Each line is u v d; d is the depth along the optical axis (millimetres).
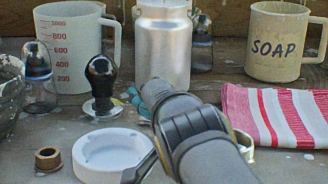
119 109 638
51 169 505
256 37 761
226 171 282
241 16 1017
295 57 759
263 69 769
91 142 537
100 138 546
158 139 375
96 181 478
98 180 477
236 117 605
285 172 519
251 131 574
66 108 663
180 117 378
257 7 803
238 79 790
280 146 562
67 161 530
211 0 996
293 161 542
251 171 290
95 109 633
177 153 333
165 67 676
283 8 813
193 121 369
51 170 503
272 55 752
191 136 361
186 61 693
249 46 787
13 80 518
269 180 504
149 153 461
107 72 602
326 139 564
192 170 303
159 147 373
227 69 835
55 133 592
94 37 689
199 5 998
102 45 890
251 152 488
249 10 1013
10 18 975
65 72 687
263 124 604
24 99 570
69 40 664
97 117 623
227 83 703
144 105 530
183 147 331
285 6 810
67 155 542
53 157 501
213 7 1003
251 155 490
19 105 547
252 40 772
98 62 602
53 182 490
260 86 762
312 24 1040
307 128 599
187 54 690
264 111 648
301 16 728
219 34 1031
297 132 585
